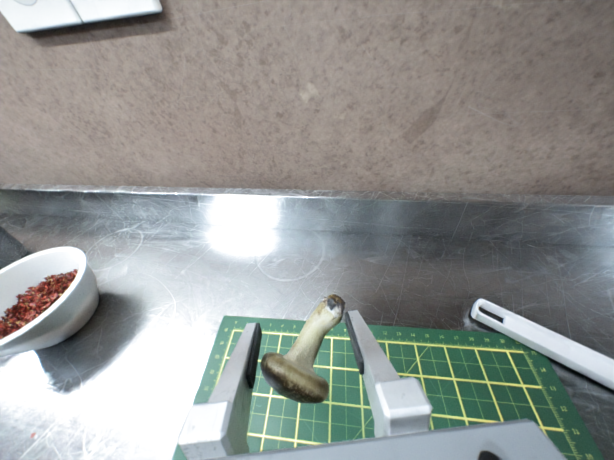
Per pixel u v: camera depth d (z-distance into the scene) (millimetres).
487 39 181
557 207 235
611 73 183
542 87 197
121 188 345
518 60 187
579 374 183
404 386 80
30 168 391
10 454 184
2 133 343
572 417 165
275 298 257
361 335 112
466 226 273
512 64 190
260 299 258
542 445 61
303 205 293
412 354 203
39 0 206
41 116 309
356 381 193
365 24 187
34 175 402
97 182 387
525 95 203
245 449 90
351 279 264
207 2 194
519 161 245
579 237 257
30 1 208
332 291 256
